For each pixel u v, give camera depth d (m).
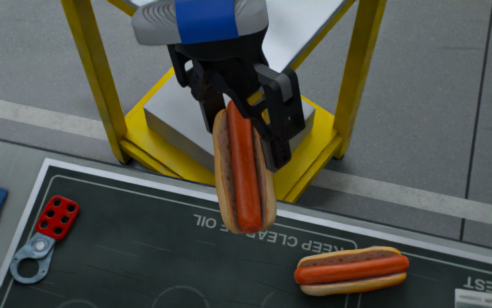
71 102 2.078
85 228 0.960
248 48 0.585
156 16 0.526
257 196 0.647
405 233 0.953
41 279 0.933
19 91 2.095
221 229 0.957
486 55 2.126
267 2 1.224
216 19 0.517
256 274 0.932
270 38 1.195
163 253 0.945
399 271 0.898
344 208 1.937
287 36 1.196
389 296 0.919
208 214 0.966
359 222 0.960
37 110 2.068
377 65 2.117
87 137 2.032
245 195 0.642
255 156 0.681
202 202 0.973
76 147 2.020
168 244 0.950
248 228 0.630
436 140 2.016
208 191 0.980
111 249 0.948
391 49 2.139
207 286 0.926
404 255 0.941
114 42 2.160
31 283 0.928
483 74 2.100
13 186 0.987
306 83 2.096
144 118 1.883
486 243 1.895
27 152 1.007
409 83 2.091
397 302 0.916
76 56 2.141
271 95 0.582
